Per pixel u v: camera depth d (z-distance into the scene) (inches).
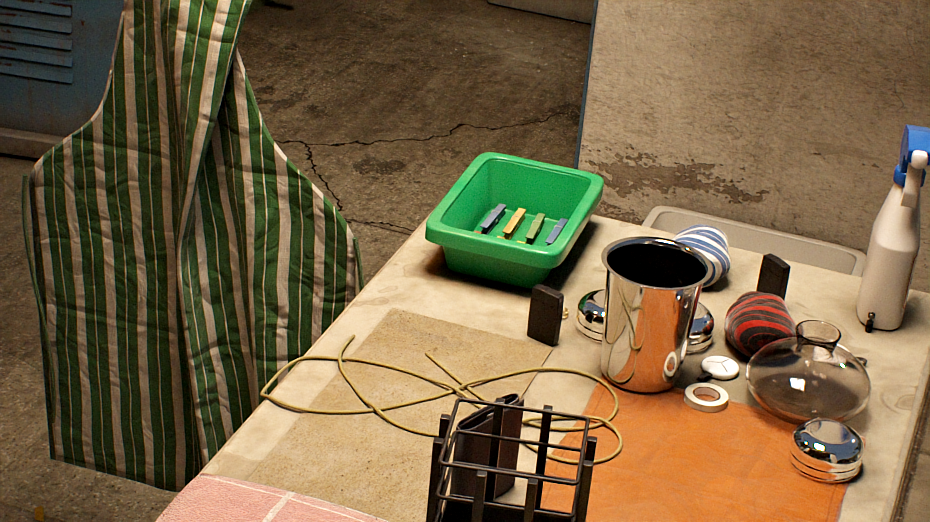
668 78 141.83
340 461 71.53
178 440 102.60
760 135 141.27
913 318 85.78
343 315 81.60
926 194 138.76
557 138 176.15
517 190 91.29
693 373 79.75
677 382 78.98
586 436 63.00
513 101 183.14
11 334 136.68
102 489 120.72
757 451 74.73
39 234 99.30
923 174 81.88
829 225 142.62
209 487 64.59
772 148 141.39
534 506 60.76
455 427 74.31
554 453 73.36
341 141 171.43
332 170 165.82
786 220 143.68
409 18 200.91
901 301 83.73
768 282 84.75
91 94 159.38
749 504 71.39
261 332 95.67
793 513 71.11
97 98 159.47
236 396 99.61
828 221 142.49
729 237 144.25
